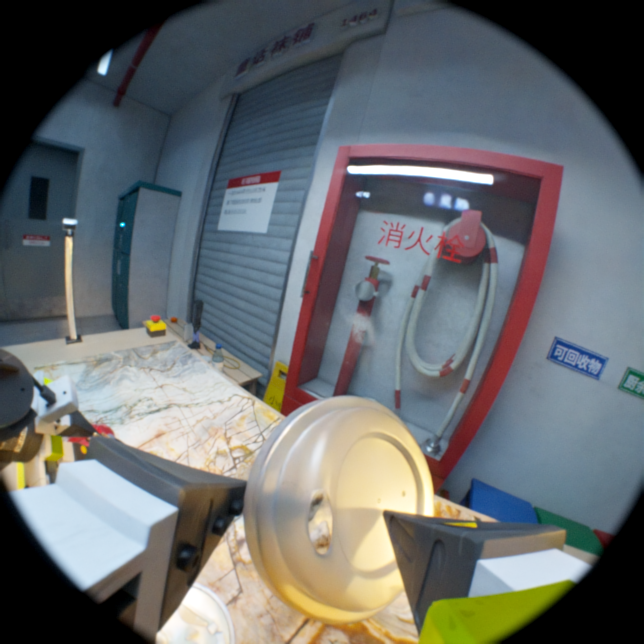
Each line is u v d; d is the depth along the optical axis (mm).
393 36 648
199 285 1795
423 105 685
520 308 468
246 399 603
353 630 157
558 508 567
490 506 598
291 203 1186
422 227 584
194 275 1794
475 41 484
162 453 347
